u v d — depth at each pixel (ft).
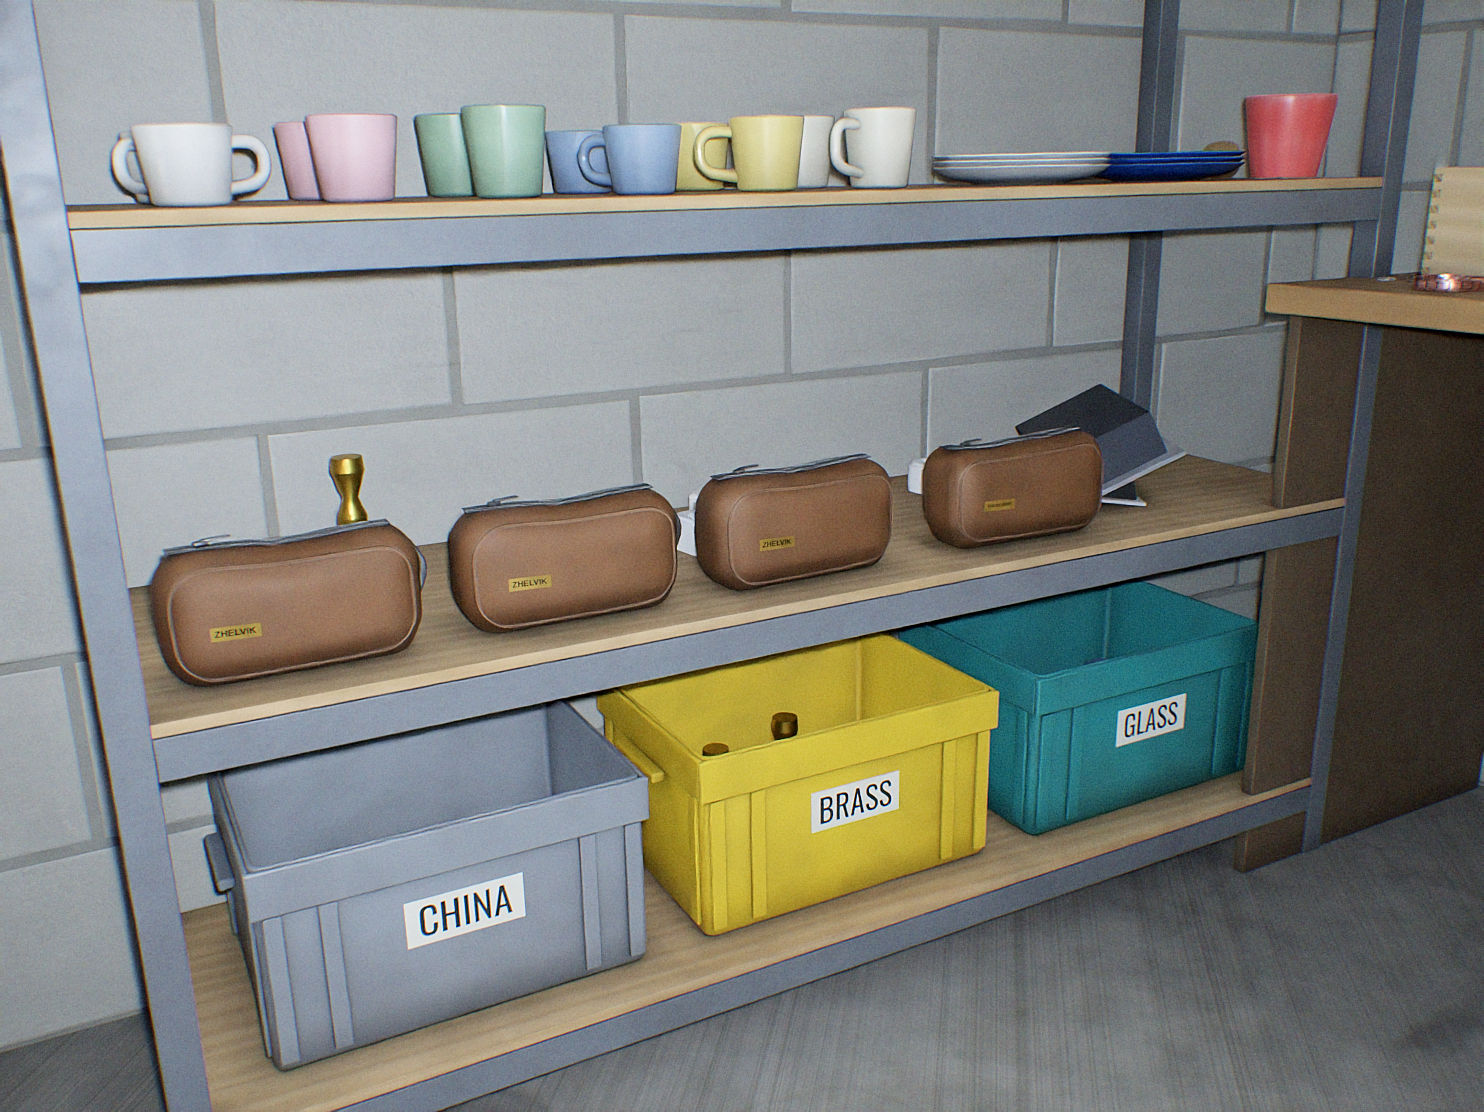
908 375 5.960
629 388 5.317
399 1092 4.022
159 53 4.235
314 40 4.443
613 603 4.112
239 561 3.564
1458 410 5.736
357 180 3.553
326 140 3.515
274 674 3.692
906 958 5.248
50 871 4.702
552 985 4.435
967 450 4.768
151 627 4.159
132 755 3.394
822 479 4.413
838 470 4.469
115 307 4.353
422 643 3.971
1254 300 6.907
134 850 3.456
